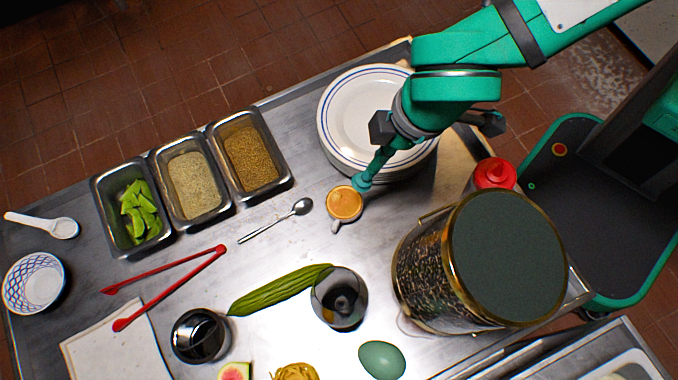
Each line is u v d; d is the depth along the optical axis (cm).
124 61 211.2
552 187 149.2
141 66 209.6
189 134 88.8
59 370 79.9
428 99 45.1
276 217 88.3
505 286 61.3
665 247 140.0
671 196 145.9
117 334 80.9
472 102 46.5
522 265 63.4
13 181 191.0
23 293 84.0
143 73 208.0
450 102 46.2
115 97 203.9
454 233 61.7
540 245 65.6
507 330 78.4
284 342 79.6
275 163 88.8
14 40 219.9
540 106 190.4
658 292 160.3
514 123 188.0
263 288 79.8
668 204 145.0
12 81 210.5
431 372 76.6
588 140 152.7
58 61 213.4
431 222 70.3
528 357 107.0
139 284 84.9
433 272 64.3
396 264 74.7
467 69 43.7
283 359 78.6
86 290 85.0
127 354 79.5
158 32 216.4
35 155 195.2
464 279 59.7
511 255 63.4
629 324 74.7
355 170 85.0
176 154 90.3
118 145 194.8
